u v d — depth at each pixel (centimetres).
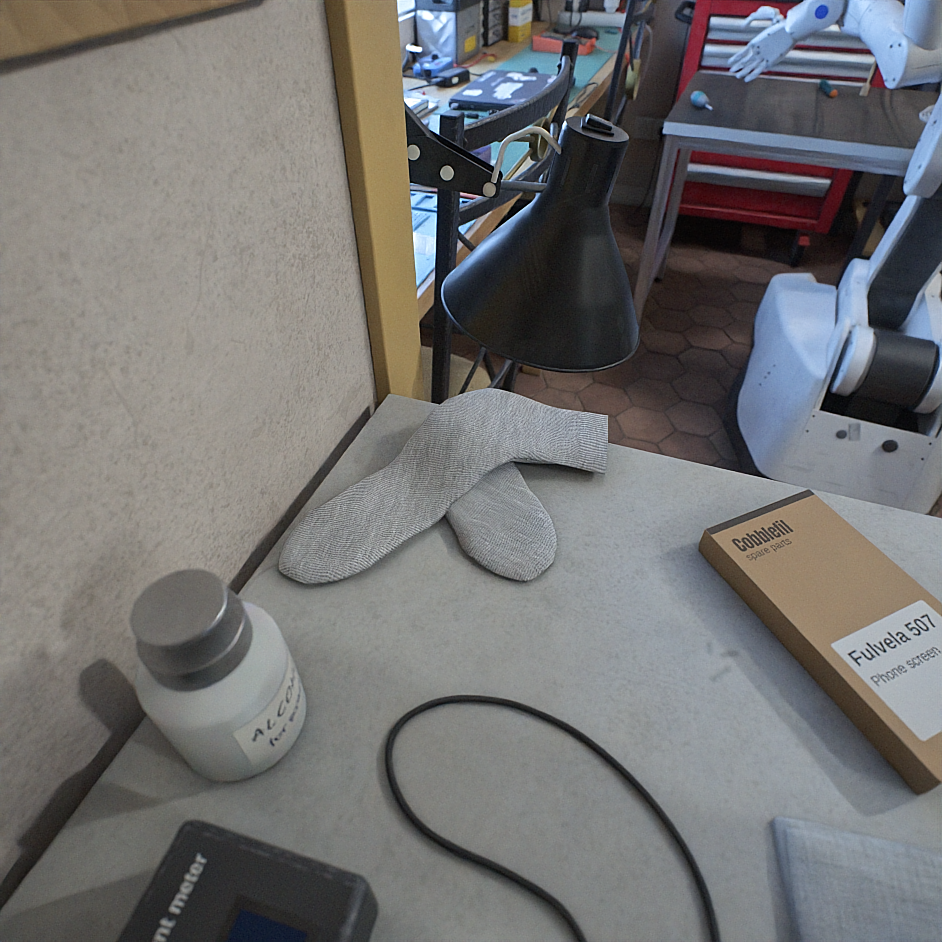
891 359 131.6
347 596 36.9
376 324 47.8
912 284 151.0
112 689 31.2
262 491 39.9
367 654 34.2
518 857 27.2
